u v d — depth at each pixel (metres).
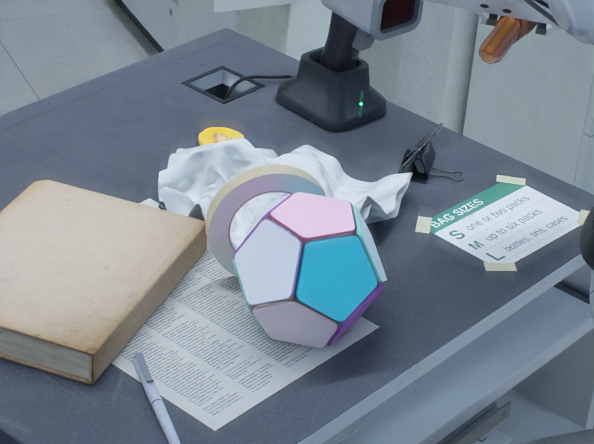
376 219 1.530
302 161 1.587
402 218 1.570
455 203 1.602
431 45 3.426
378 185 1.595
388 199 1.554
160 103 1.745
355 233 1.328
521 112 3.233
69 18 4.263
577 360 1.707
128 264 1.403
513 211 1.596
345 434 1.423
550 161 3.165
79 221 1.459
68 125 1.687
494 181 1.646
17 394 1.291
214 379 1.325
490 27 3.287
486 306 1.447
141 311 1.368
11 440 1.249
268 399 1.308
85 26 4.226
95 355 1.293
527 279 1.490
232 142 1.559
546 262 1.518
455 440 1.479
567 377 1.726
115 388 1.306
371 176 1.638
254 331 1.387
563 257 1.528
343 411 1.301
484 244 1.538
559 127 3.115
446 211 1.587
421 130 1.732
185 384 1.316
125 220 1.466
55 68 4.002
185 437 1.259
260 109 1.748
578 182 3.089
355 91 1.727
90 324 1.322
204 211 1.491
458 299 1.454
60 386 1.304
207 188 1.542
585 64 2.998
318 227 1.326
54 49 4.094
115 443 1.247
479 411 1.510
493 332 1.594
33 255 1.405
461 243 1.537
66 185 1.512
